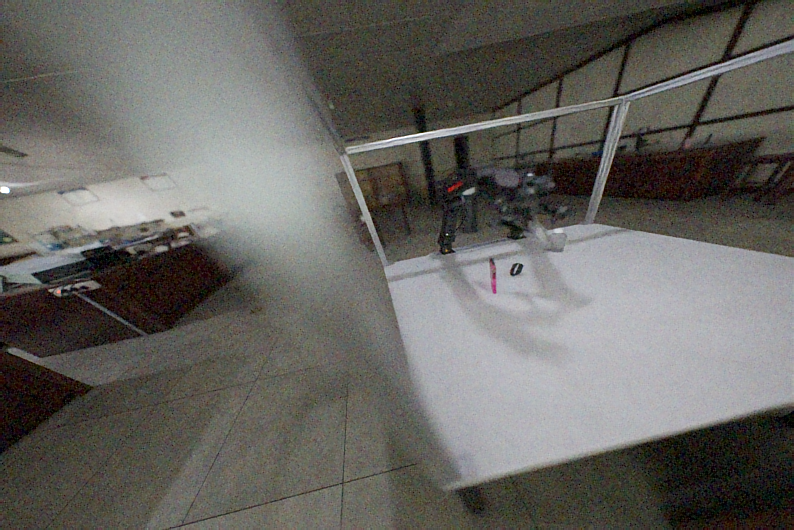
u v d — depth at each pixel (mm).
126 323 1895
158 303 2058
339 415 987
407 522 647
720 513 481
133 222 6497
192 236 3293
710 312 491
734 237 1787
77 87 1998
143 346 1851
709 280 587
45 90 1957
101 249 2132
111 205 6163
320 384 1164
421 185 7276
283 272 69
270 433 967
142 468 925
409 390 126
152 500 812
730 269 613
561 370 427
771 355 384
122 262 2054
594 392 379
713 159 2489
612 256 793
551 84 4502
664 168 2840
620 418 338
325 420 977
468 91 4225
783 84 2247
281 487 779
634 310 536
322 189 73
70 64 1719
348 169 825
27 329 1800
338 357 98
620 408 351
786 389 335
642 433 317
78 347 1983
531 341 505
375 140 6321
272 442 929
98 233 6502
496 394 406
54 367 1793
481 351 504
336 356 98
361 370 107
